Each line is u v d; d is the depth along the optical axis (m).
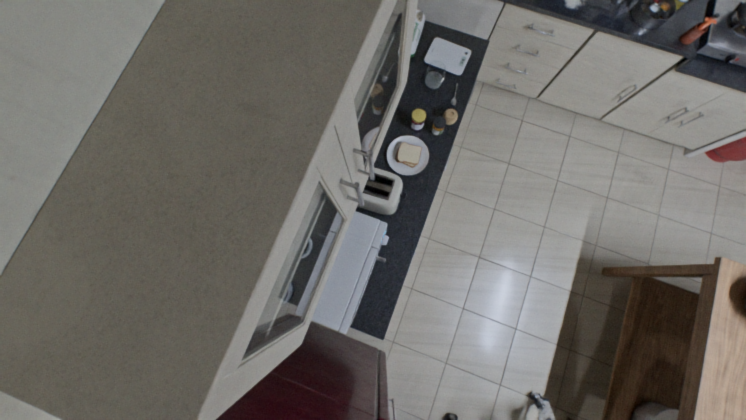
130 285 0.365
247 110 0.408
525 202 2.407
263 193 0.386
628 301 2.034
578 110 2.432
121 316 0.359
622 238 2.346
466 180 2.445
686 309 2.014
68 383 0.345
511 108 2.561
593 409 2.121
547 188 2.427
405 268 1.470
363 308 1.436
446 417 2.120
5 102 0.321
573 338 2.211
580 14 1.732
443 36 1.712
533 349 2.199
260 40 0.428
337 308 1.177
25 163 0.355
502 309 2.254
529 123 2.535
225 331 0.355
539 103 2.569
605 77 2.060
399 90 0.952
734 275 1.470
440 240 2.355
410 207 1.527
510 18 1.910
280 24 0.433
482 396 2.143
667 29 1.709
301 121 0.404
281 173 0.391
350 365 1.590
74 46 0.360
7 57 0.310
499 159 2.476
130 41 0.418
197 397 0.341
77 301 0.362
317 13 0.436
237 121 0.405
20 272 0.370
